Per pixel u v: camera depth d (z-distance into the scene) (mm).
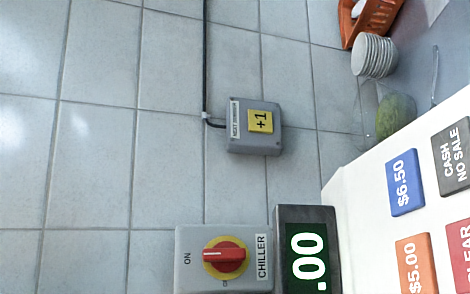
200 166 570
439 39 540
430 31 563
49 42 534
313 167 647
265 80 656
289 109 659
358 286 383
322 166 654
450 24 516
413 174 321
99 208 501
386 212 356
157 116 565
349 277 390
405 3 635
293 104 665
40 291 453
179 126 574
